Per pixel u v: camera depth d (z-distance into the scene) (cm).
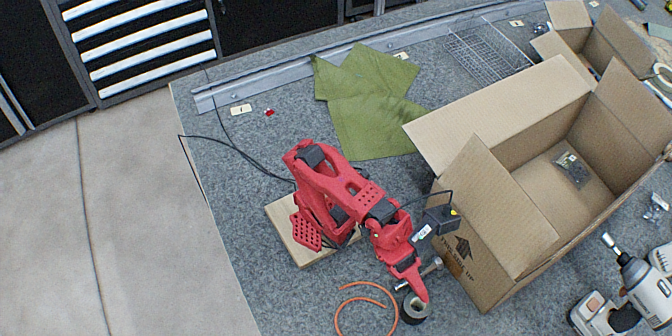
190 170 190.9
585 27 109.1
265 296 79.1
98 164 192.6
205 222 176.5
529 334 73.6
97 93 199.8
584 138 93.2
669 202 88.7
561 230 85.3
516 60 115.5
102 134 202.9
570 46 114.2
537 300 77.4
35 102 184.2
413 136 76.4
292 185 92.7
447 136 76.7
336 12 228.7
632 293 57.0
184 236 172.7
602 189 90.9
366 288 80.0
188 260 166.8
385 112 102.9
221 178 93.7
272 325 75.9
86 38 174.8
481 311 75.9
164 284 160.7
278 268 82.3
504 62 114.8
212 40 209.3
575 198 89.7
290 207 87.7
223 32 208.5
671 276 75.9
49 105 190.0
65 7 158.1
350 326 75.9
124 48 189.0
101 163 193.0
